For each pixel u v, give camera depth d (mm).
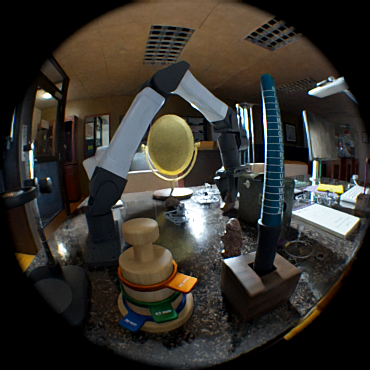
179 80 352
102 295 170
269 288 125
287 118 5391
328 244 233
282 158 134
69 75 1946
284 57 1782
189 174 2342
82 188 3703
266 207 145
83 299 140
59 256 238
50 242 281
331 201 464
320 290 134
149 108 339
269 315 129
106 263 241
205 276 225
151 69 2544
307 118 747
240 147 554
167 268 142
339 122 4271
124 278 136
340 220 293
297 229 330
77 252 268
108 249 279
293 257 230
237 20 1154
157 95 338
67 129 3338
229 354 87
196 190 812
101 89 3022
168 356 89
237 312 141
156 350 96
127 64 2202
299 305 126
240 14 1026
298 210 418
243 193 421
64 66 1591
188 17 1173
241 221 422
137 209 555
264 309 131
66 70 1737
